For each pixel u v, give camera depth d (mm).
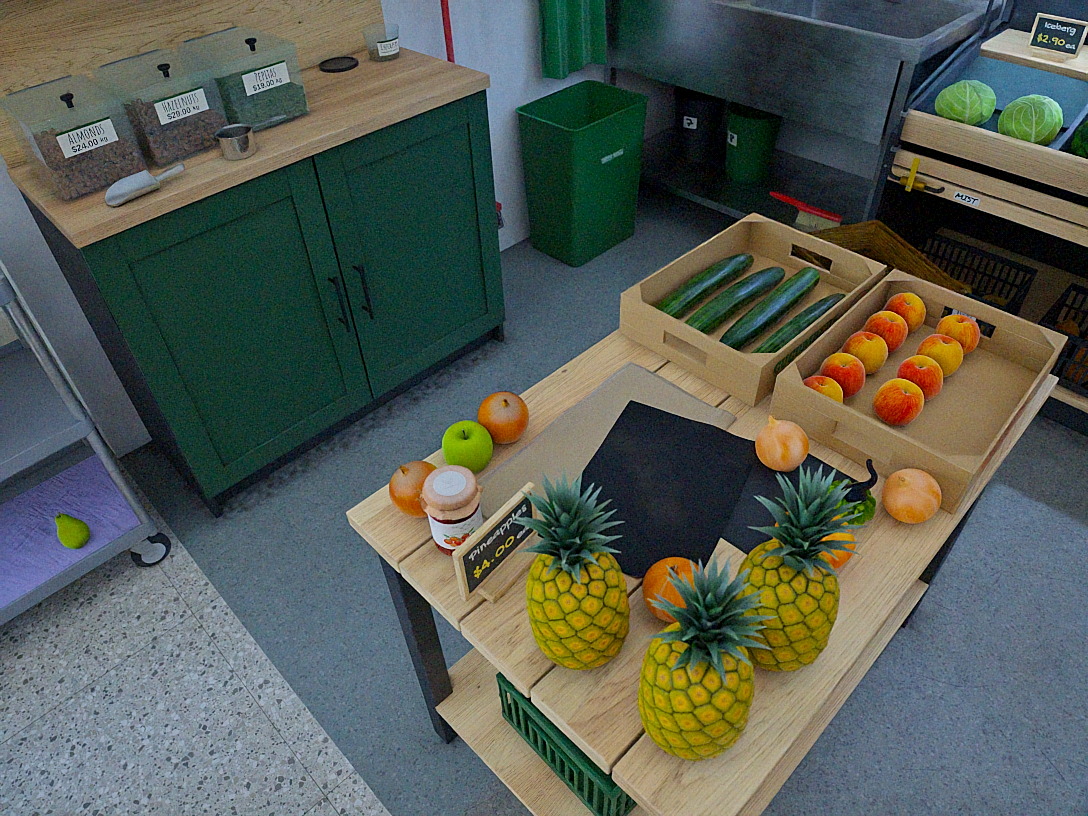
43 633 1778
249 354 1843
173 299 1633
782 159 3061
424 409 2320
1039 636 1660
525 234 3045
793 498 762
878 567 962
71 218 1447
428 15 2251
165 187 1526
